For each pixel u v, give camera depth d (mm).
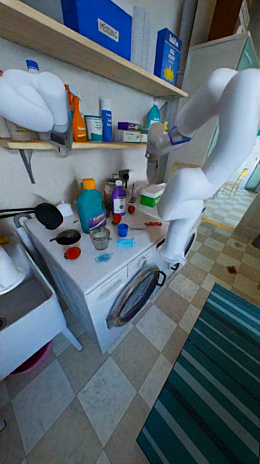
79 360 1081
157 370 1066
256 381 1050
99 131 851
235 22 1061
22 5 424
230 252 2265
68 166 974
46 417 859
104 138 968
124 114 1103
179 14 1060
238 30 1135
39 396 924
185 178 373
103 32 612
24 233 903
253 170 4950
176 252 628
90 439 809
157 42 926
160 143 569
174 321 1358
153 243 784
